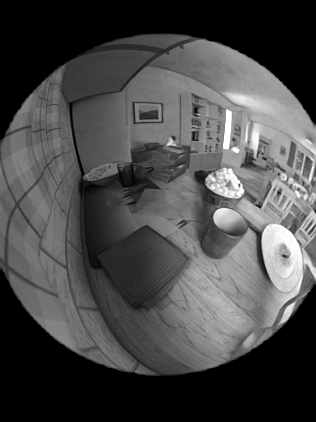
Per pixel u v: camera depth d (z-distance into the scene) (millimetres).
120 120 551
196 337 75
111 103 438
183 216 321
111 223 306
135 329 96
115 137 607
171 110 1663
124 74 186
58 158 112
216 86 1353
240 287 143
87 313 78
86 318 65
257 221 285
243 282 150
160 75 1003
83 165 581
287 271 106
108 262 200
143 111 1433
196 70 818
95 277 177
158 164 452
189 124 1777
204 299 143
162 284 171
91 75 108
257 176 3000
